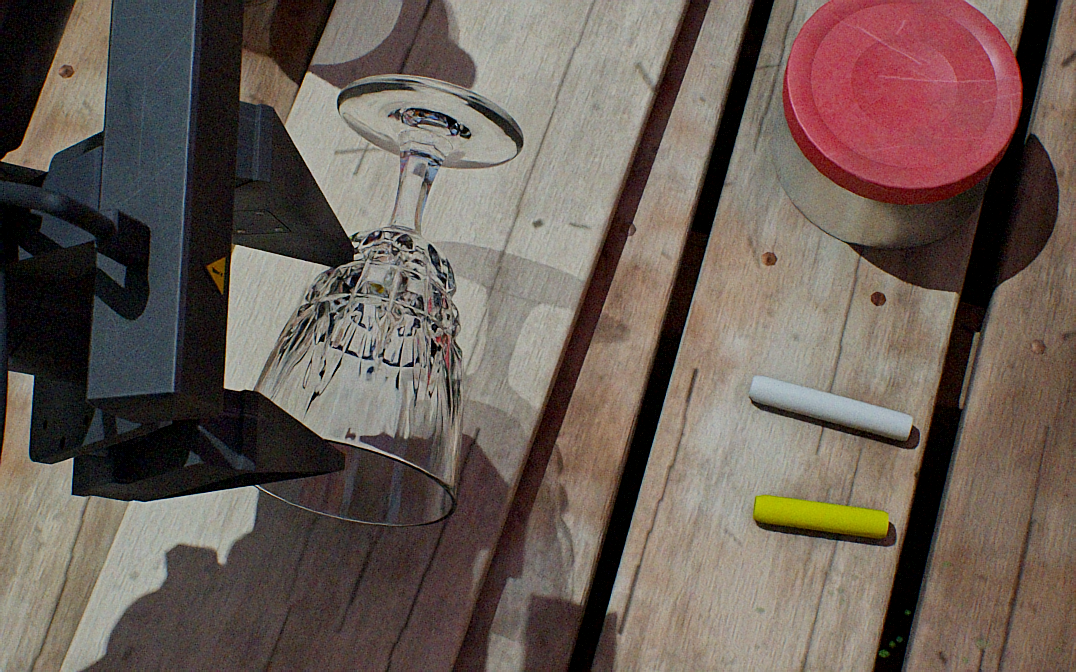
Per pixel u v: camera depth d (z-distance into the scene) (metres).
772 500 1.115
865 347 1.153
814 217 1.170
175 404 0.826
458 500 1.101
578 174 1.158
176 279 0.827
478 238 1.145
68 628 1.093
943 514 1.128
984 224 1.375
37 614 1.095
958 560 1.119
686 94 1.194
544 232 1.147
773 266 1.165
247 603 1.082
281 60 1.192
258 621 1.079
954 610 1.111
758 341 1.152
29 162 1.169
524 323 1.131
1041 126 1.196
